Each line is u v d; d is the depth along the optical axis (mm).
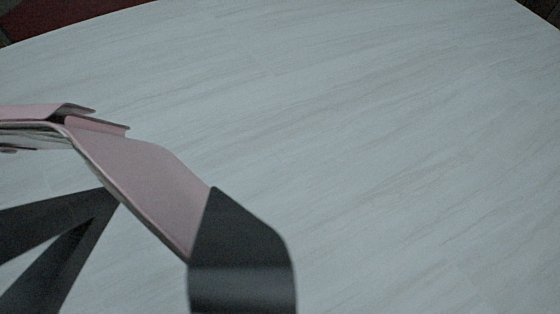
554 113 466
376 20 551
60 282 108
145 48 481
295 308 68
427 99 458
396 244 344
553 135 441
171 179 177
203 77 454
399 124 430
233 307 68
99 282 304
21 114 149
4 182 352
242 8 546
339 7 565
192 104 427
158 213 132
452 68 498
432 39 535
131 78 447
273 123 418
